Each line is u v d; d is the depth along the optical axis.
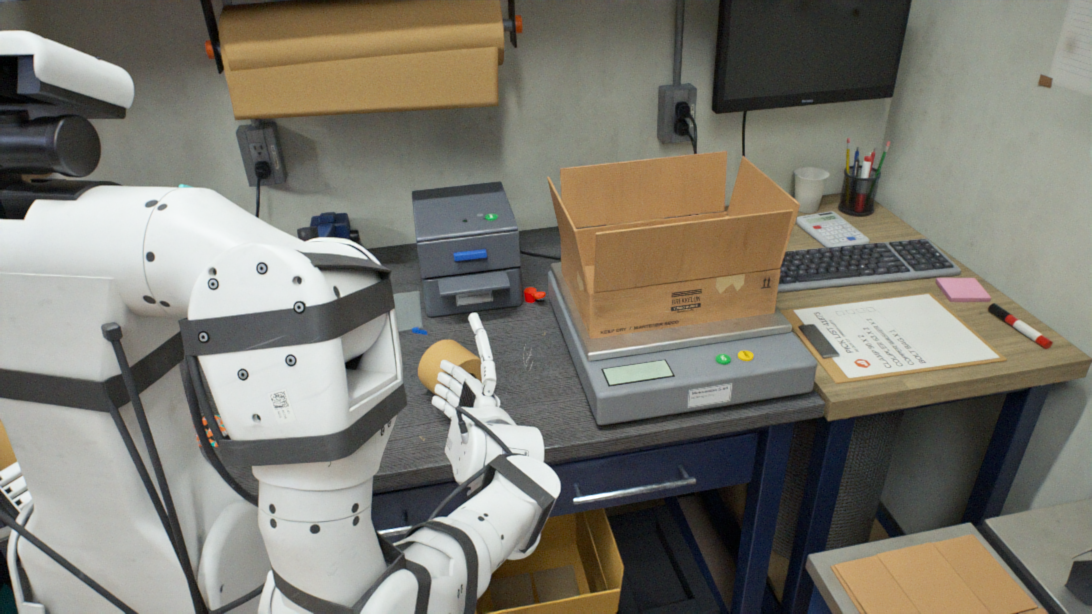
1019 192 1.454
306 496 0.555
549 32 1.580
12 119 0.559
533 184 1.749
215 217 0.556
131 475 0.643
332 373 0.516
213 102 1.524
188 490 0.711
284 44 1.242
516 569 1.803
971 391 1.268
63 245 0.553
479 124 1.652
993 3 1.453
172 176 1.583
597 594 1.361
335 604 0.582
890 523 1.911
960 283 1.494
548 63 1.613
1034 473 1.508
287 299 0.510
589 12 1.575
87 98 0.569
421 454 1.148
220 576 0.689
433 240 1.390
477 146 1.677
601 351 1.205
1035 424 1.393
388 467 1.127
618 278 1.178
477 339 1.091
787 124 1.793
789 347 1.222
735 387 1.180
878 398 1.233
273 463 0.530
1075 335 1.366
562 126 1.691
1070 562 1.112
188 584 0.639
